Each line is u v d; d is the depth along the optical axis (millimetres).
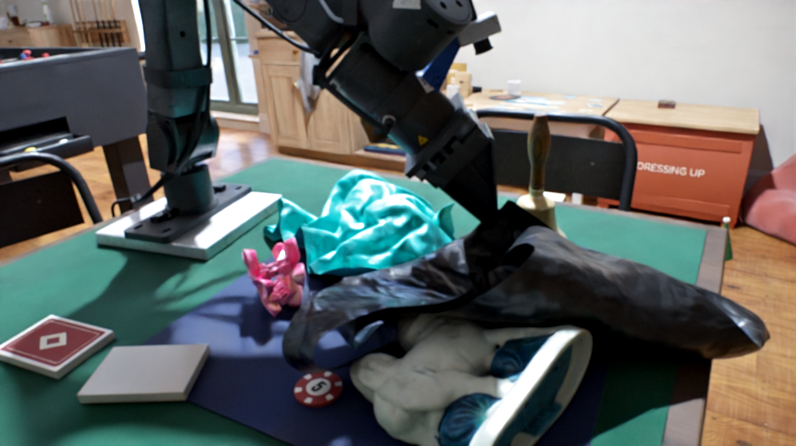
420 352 391
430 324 425
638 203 2474
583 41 2760
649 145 2352
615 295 399
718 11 2396
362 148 3364
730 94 2495
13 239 1000
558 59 2863
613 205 2607
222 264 635
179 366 444
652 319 404
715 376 1467
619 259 450
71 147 1500
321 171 942
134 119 1746
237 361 462
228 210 744
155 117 657
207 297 567
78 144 1515
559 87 2917
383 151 3231
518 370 375
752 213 2269
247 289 574
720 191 2265
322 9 427
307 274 598
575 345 406
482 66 3108
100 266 644
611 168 1051
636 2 2561
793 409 1337
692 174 2301
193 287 587
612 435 371
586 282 393
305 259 632
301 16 443
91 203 1047
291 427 389
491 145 462
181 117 660
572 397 404
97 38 4956
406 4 383
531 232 464
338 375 440
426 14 380
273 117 3528
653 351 417
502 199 784
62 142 1480
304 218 656
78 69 1563
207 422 400
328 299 433
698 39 2481
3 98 1409
